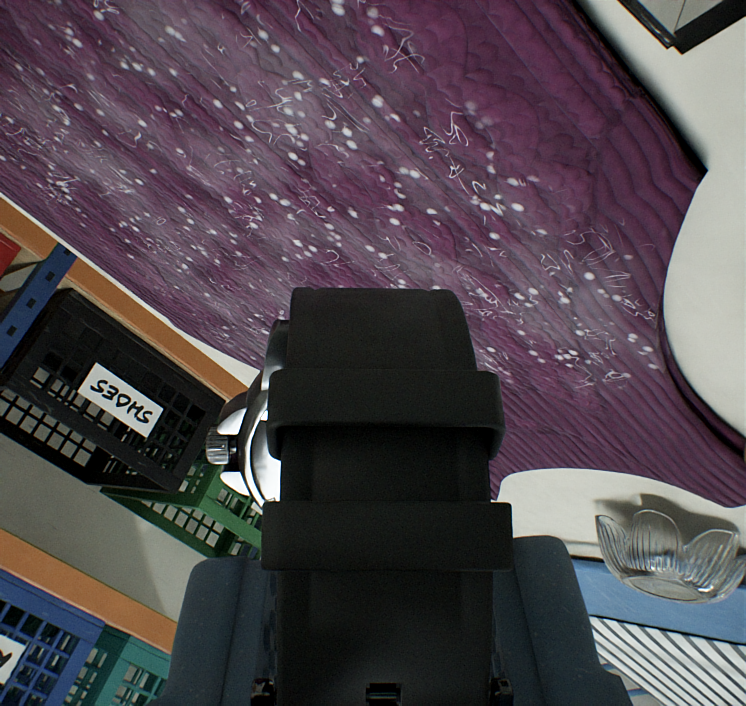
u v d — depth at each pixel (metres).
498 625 0.093
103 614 1.391
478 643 0.078
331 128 0.355
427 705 0.079
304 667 0.077
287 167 0.392
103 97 0.404
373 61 0.311
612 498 0.598
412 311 0.096
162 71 0.369
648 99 0.287
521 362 0.457
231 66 0.347
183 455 1.537
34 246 1.365
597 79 0.284
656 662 0.866
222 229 0.467
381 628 0.077
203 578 0.103
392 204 0.383
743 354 0.396
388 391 0.079
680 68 0.279
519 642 0.091
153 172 0.445
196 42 0.344
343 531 0.074
